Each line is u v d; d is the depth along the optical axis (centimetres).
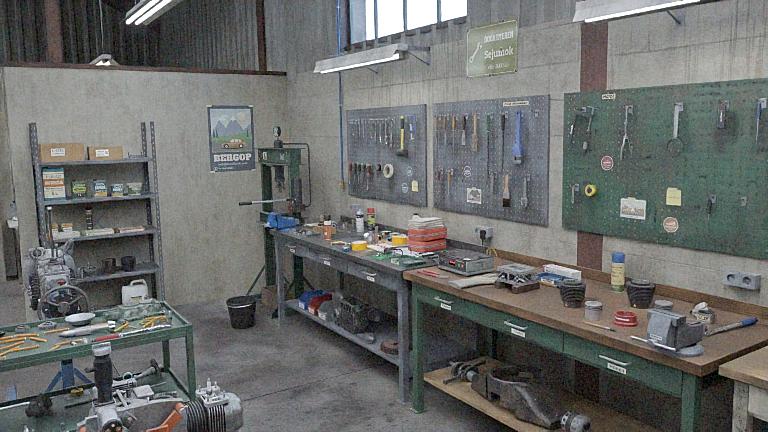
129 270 578.5
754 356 232.1
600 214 346.9
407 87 495.3
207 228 653.8
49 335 273.2
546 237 384.7
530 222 392.3
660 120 311.6
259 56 746.0
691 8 295.5
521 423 325.3
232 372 460.1
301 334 543.3
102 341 256.5
